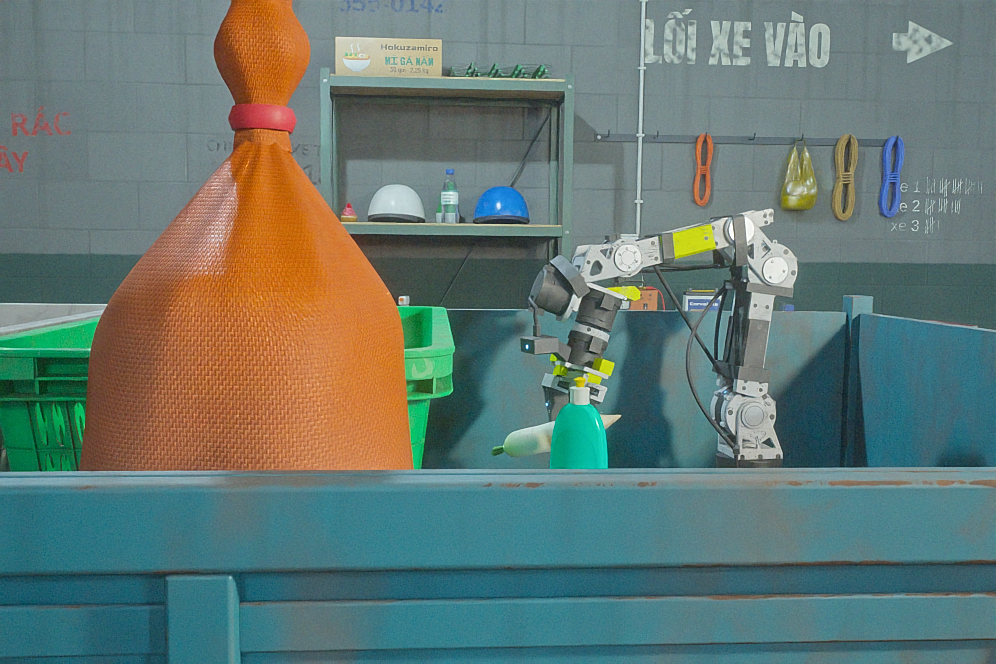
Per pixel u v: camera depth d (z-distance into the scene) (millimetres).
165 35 3687
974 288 4006
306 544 390
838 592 427
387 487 390
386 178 3794
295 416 491
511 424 1625
